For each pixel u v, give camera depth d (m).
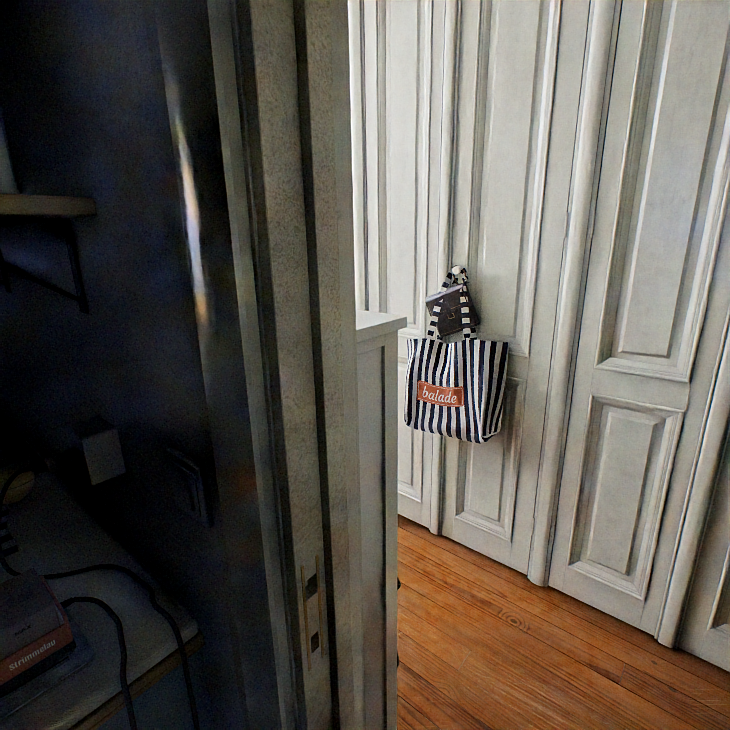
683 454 1.346
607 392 1.448
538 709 1.318
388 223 1.879
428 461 2.024
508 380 1.670
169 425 0.563
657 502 1.427
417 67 1.627
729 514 1.305
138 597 0.636
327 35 0.345
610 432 1.479
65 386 0.853
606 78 1.253
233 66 0.325
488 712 1.313
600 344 1.425
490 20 1.430
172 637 0.572
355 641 0.588
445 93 1.551
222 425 0.438
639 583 1.527
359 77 1.772
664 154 1.215
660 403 1.355
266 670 0.514
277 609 0.466
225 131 0.331
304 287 0.388
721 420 1.248
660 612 1.491
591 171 1.322
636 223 1.299
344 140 0.416
